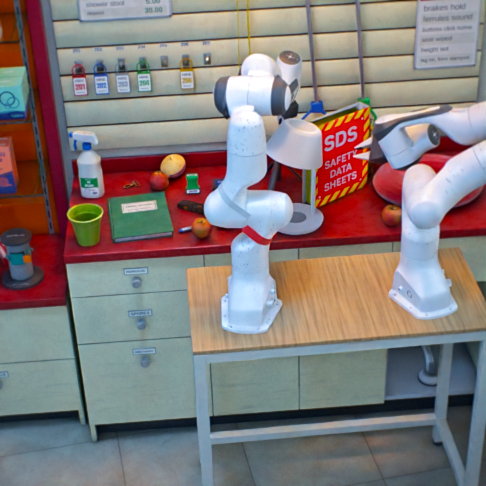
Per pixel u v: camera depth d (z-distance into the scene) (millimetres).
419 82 3828
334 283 3321
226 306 3222
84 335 3687
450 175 3008
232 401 3900
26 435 4025
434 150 3991
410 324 3133
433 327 3117
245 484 3775
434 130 3304
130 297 3615
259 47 3711
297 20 3667
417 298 3161
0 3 3558
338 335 3100
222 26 3659
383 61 3773
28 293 3728
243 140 2902
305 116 3824
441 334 3108
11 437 4018
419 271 3167
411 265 3172
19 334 3788
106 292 3596
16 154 3866
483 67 3838
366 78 3804
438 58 3778
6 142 3609
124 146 3881
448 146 3986
